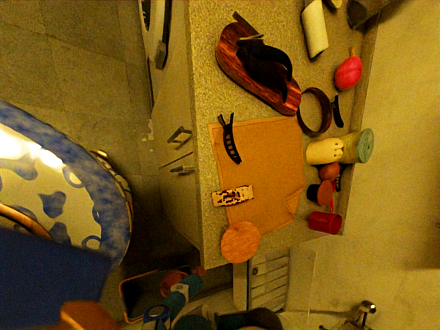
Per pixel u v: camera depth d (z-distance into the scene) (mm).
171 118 637
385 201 670
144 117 1037
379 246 708
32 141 203
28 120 203
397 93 599
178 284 161
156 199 1172
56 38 791
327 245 899
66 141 225
